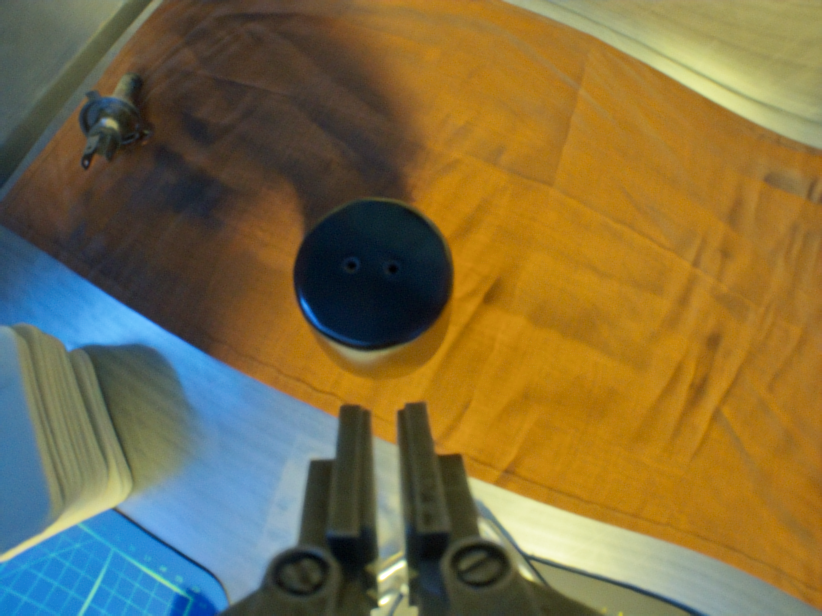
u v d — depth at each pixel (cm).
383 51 24.8
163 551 17.6
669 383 19.9
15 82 25.1
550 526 18.4
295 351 20.3
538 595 5.7
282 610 5.1
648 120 24.0
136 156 22.5
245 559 17.9
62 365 17.0
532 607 5.0
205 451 19.2
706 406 19.6
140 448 19.1
